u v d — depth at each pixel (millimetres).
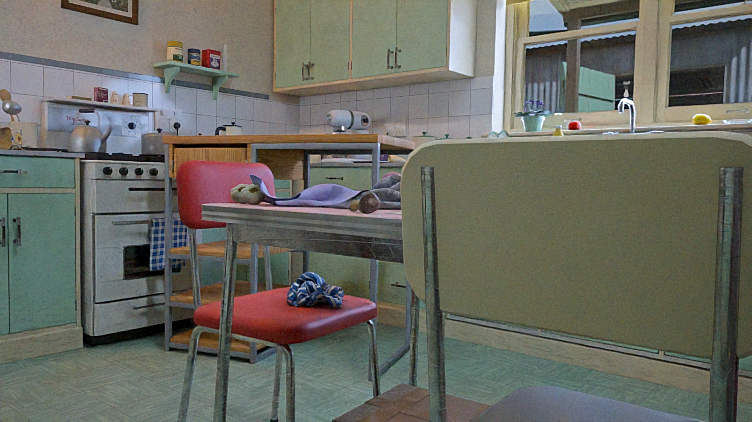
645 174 491
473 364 2557
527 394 930
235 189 1191
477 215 594
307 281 1568
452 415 1352
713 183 462
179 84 3568
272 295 1661
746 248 455
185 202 1544
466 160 592
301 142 2371
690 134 468
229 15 3838
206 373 2372
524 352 2720
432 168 616
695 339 487
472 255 605
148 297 2835
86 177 2656
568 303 550
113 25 3246
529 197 557
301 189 3655
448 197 612
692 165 469
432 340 644
